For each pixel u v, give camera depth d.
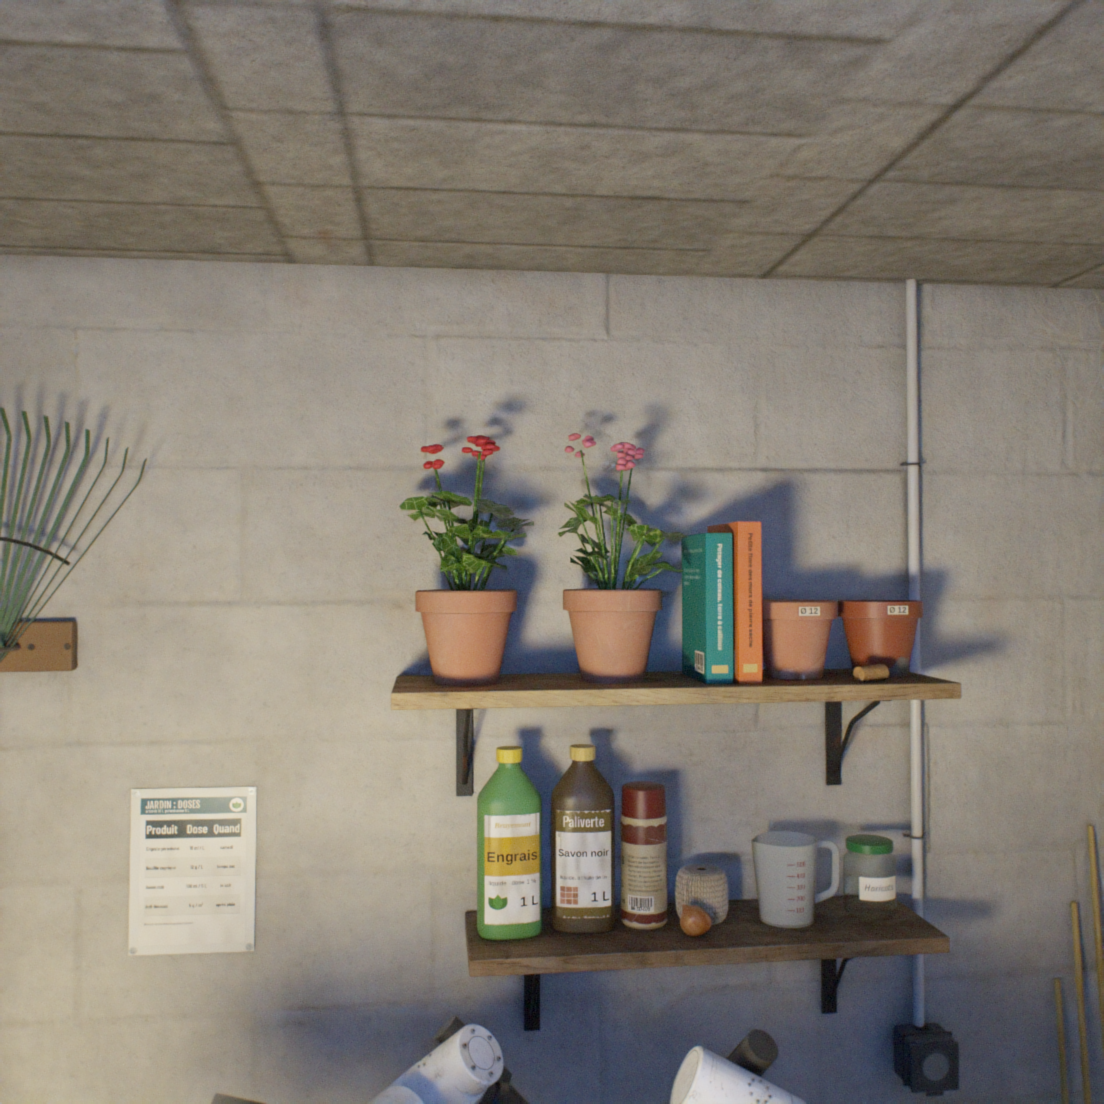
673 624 1.614
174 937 1.510
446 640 1.407
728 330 1.637
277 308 1.551
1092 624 1.698
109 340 1.522
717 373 1.634
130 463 1.524
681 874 1.516
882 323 1.668
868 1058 1.639
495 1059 1.155
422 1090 1.148
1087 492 1.703
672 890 1.605
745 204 1.308
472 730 1.574
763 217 1.356
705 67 0.949
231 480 1.541
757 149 1.136
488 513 1.583
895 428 1.667
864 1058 1.638
